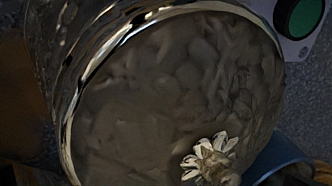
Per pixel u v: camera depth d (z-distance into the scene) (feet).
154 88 0.361
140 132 0.384
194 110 0.384
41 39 0.470
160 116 0.377
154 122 0.381
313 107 1.217
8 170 0.284
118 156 0.402
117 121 0.373
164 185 0.447
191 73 0.365
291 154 0.777
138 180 0.432
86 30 0.377
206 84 0.380
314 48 0.998
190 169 0.430
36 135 0.748
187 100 0.378
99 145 0.388
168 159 0.410
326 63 1.076
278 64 0.445
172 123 0.384
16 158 0.763
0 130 0.694
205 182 0.471
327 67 1.093
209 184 0.496
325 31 0.969
